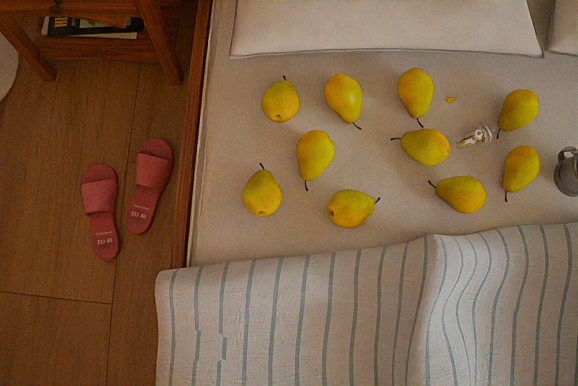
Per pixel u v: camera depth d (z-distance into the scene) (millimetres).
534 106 1083
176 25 1606
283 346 1051
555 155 1132
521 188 1084
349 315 1053
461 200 1050
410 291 973
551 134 1142
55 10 1229
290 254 1092
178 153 1677
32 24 1777
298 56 1180
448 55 1181
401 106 1156
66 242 1622
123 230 1629
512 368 1034
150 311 1579
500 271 1048
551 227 1067
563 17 1101
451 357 974
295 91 1112
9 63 1727
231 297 1013
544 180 1120
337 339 1052
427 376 954
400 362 991
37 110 1711
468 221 1103
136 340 1561
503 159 1130
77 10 1290
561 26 1100
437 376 955
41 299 1586
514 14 1081
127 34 1595
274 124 1147
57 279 1599
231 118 1154
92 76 1733
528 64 1176
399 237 1098
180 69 1667
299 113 1153
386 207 1111
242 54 1108
